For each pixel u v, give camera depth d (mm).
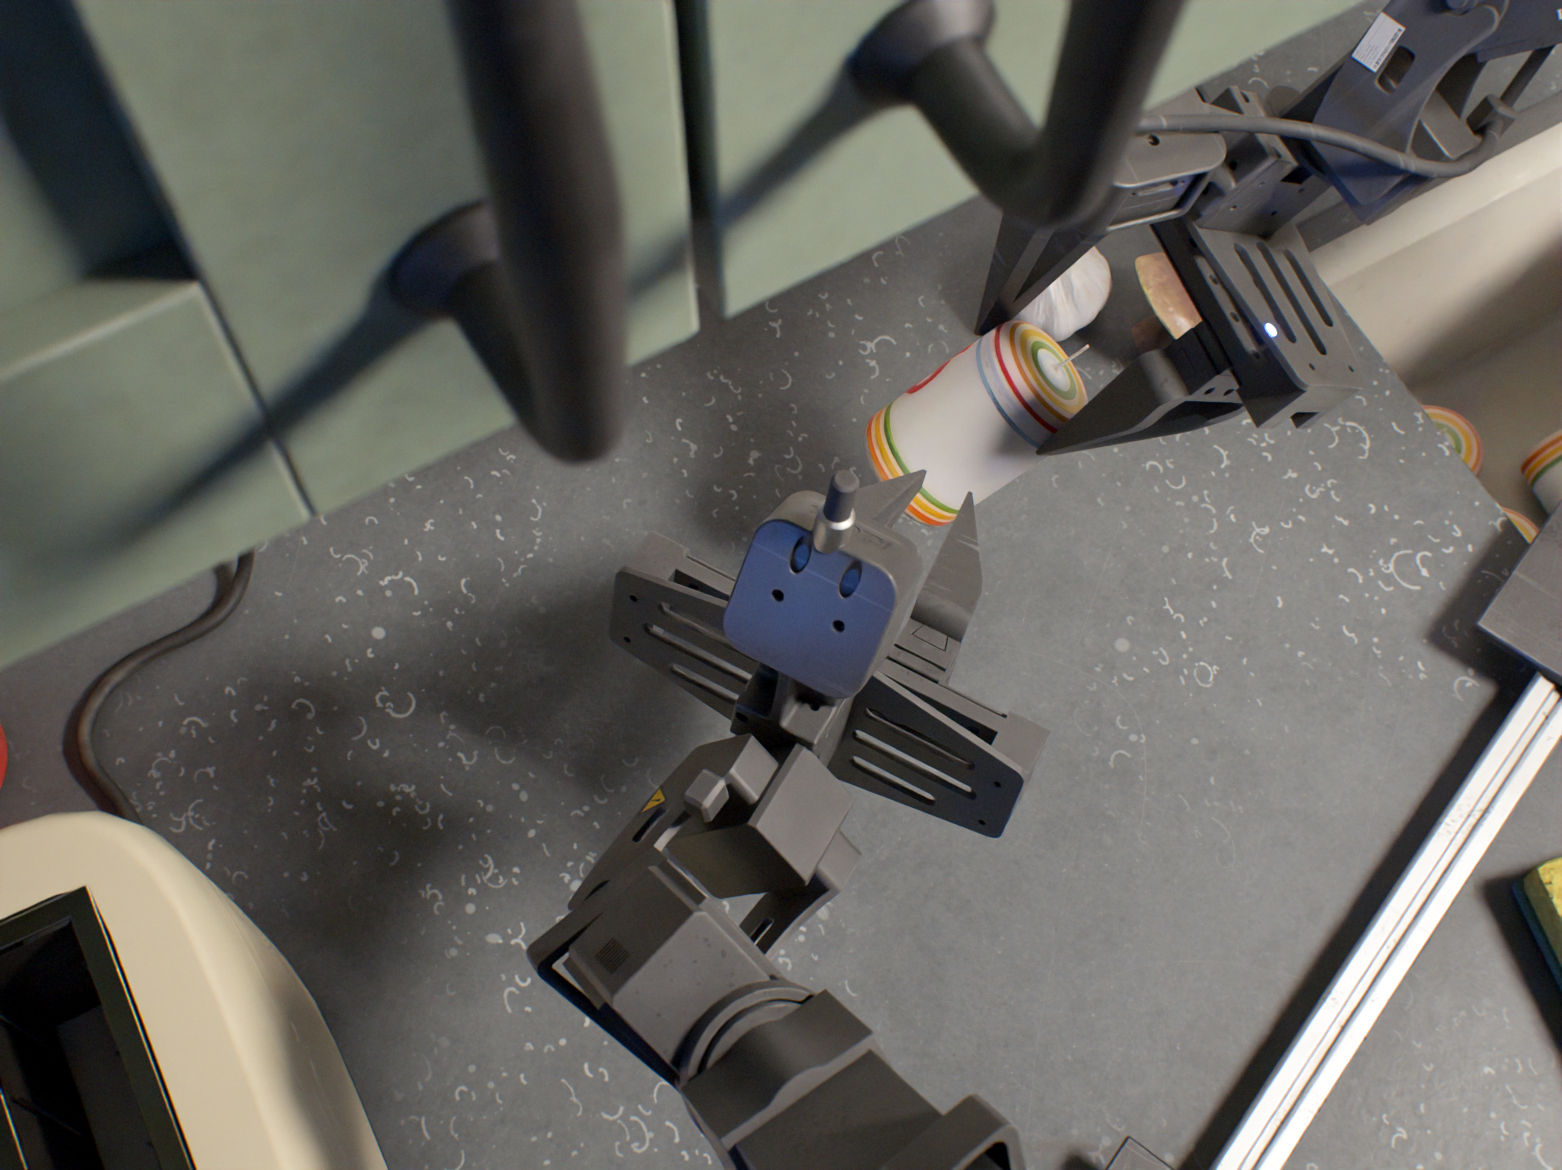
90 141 246
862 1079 532
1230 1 335
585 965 589
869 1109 519
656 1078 828
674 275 316
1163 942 848
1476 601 906
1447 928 850
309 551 918
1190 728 884
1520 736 861
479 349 277
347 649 900
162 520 301
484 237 276
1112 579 911
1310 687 891
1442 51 668
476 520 924
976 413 802
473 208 275
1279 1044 832
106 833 672
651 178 292
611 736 884
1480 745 881
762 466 933
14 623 304
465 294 277
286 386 289
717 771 670
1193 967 844
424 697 891
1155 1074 828
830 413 944
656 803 682
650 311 321
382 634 903
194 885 683
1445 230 1027
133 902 662
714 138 293
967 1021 836
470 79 193
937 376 820
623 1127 821
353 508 926
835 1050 544
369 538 921
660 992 568
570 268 213
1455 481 928
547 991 842
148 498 295
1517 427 1193
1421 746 880
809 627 641
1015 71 318
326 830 869
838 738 723
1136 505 925
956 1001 839
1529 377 1206
